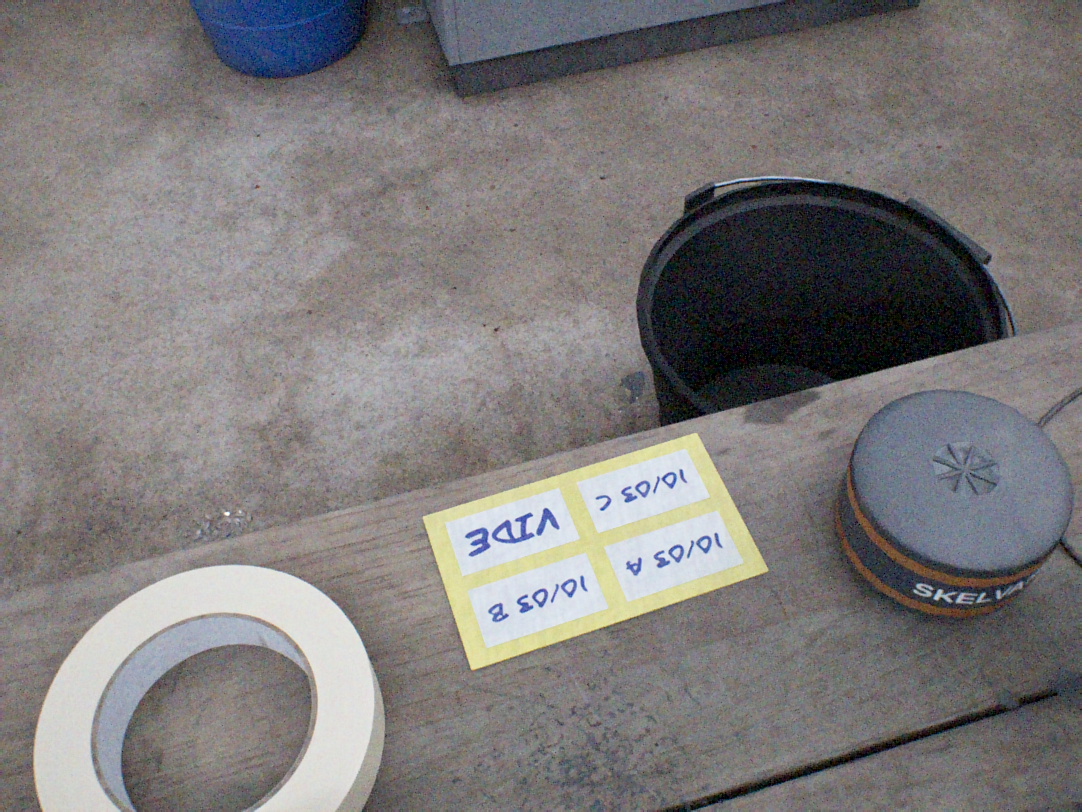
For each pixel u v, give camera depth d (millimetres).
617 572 429
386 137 1396
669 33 1449
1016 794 373
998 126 1369
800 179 970
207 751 393
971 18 1509
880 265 983
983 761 381
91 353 1196
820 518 442
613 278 1234
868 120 1383
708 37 1472
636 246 1263
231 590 404
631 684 403
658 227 1280
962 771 379
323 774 362
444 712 399
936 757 382
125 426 1134
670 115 1402
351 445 1109
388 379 1158
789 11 1474
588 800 378
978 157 1335
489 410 1129
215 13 1397
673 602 421
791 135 1371
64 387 1168
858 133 1369
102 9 1601
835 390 481
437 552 438
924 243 936
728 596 423
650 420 1114
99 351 1197
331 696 378
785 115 1394
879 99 1408
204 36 1547
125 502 1077
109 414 1144
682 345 1028
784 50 1477
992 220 1269
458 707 400
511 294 1225
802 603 420
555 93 1437
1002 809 370
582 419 1118
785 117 1392
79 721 376
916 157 1338
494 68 1416
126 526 1060
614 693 401
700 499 448
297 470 1093
